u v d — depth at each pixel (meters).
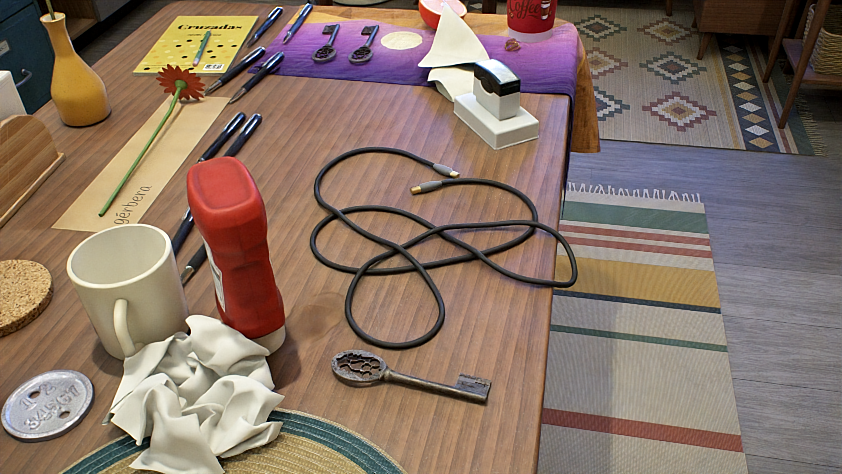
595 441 1.433
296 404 0.589
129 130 0.937
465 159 0.862
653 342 1.631
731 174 2.138
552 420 1.475
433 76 0.995
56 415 0.582
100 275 0.635
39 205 0.814
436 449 0.552
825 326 1.659
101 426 0.577
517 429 0.564
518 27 1.097
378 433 0.565
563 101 0.965
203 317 0.591
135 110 0.978
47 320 0.672
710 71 2.640
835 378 1.543
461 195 0.806
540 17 1.080
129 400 0.546
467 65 1.041
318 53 1.099
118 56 1.113
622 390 1.529
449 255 0.727
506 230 0.756
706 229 1.937
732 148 2.239
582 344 1.632
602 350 1.617
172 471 0.531
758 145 2.248
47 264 0.734
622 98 2.502
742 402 1.501
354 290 0.691
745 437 1.435
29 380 0.608
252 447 0.540
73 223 0.785
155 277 0.585
